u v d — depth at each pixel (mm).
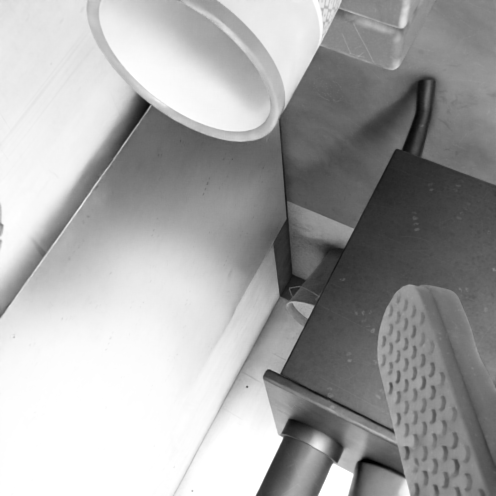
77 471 1349
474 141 1426
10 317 912
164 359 1549
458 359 139
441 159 1531
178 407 1812
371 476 1218
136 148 1034
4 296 939
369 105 1488
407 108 1436
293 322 2535
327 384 1103
